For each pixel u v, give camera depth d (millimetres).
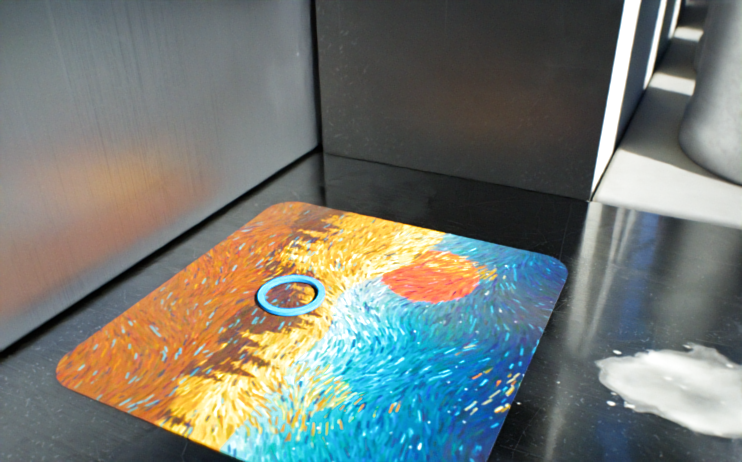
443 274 534
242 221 623
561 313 488
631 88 811
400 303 500
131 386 424
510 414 400
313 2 700
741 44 639
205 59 570
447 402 407
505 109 643
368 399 410
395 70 678
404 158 722
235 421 396
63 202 471
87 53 461
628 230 596
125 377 432
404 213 632
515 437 383
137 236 544
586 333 467
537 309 490
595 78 591
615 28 565
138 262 561
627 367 433
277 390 419
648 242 576
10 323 454
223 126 612
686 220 610
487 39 620
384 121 712
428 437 382
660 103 905
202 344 461
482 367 435
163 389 421
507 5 597
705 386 416
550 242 579
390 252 566
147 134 529
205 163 601
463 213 630
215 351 454
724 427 386
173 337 468
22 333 464
